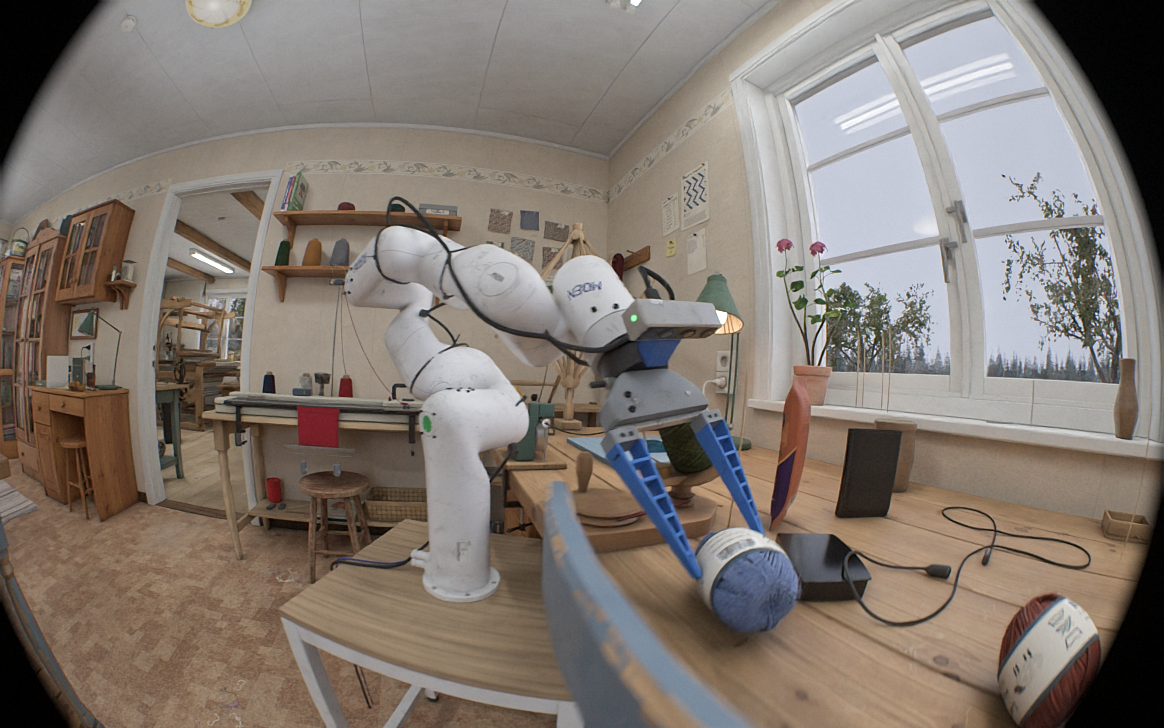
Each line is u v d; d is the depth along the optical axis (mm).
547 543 204
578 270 388
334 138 1578
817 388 803
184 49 482
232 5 404
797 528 398
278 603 977
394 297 590
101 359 1047
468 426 479
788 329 1018
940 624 144
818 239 971
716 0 783
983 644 94
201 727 288
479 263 373
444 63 1244
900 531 333
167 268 3385
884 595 214
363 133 1635
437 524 485
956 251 494
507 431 543
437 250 493
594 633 110
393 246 465
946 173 474
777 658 177
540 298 363
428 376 527
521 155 1955
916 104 472
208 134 1202
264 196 2250
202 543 1138
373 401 1415
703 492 573
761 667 171
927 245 608
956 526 297
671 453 445
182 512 1322
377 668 332
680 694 74
